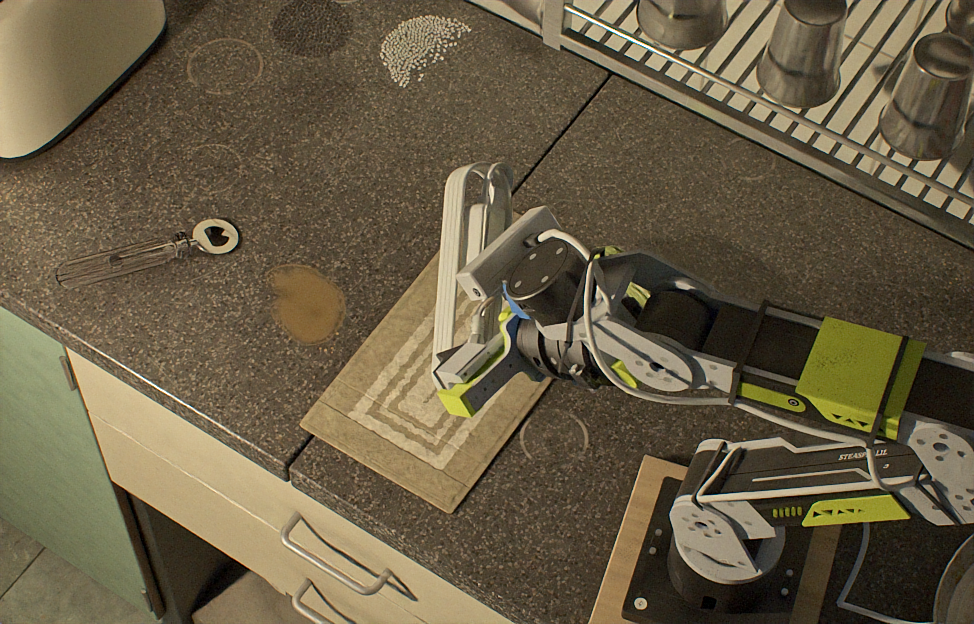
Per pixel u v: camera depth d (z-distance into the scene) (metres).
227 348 1.672
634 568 1.517
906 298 1.717
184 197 1.775
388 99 1.854
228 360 1.664
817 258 1.743
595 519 1.573
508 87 1.866
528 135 1.828
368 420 1.626
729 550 1.420
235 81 1.865
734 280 1.726
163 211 1.765
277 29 1.909
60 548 2.329
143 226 1.753
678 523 1.421
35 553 2.448
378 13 1.925
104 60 1.806
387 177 1.794
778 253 1.746
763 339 1.235
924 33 1.584
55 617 2.394
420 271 1.727
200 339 1.677
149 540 2.134
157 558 2.171
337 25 1.914
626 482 1.595
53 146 1.811
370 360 1.664
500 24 1.918
